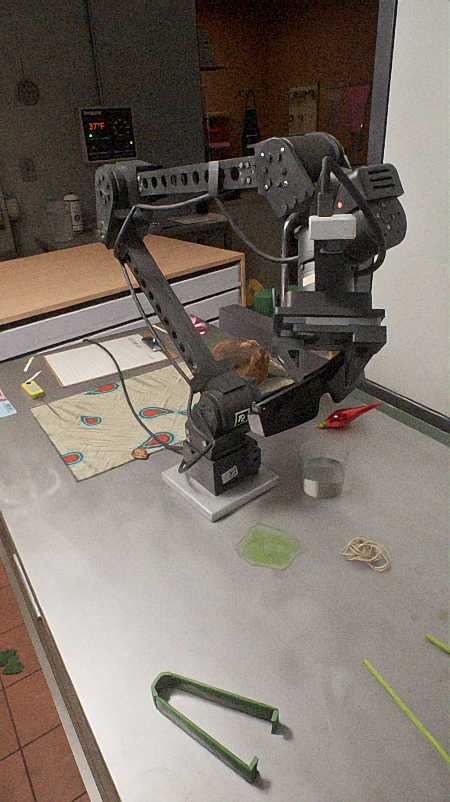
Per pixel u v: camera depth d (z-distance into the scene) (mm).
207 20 6135
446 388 1007
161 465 964
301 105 6458
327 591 695
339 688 578
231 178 601
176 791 497
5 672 1579
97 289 1816
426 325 1002
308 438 1021
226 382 790
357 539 762
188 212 3512
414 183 932
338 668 598
